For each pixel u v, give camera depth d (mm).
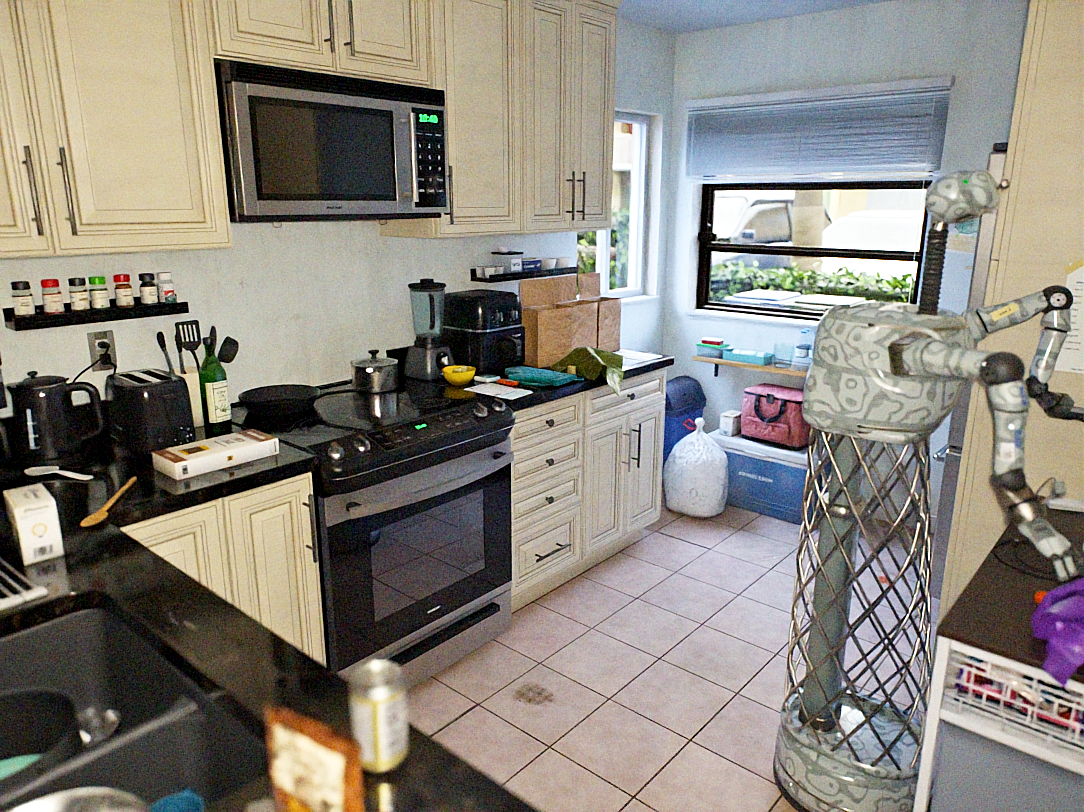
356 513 2152
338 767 749
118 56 1890
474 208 2864
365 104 2350
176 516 1856
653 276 4484
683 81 4237
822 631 1981
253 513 2022
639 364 3285
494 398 2689
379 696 912
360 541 2255
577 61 3153
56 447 2011
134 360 2350
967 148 3414
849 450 1929
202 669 1153
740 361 4146
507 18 2837
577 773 2212
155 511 1795
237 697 1088
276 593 2109
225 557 1996
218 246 2154
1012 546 1740
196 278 2451
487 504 2652
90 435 2085
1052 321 1837
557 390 2861
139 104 1943
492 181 2908
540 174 3105
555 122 3119
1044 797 1397
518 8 2858
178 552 1878
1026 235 2029
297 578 2160
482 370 3013
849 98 3662
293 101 2173
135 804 1004
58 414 2011
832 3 3545
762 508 4015
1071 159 1937
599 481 3215
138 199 1978
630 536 3662
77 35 1818
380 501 2196
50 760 1121
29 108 1768
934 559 2953
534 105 3020
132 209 1972
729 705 2510
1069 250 1975
